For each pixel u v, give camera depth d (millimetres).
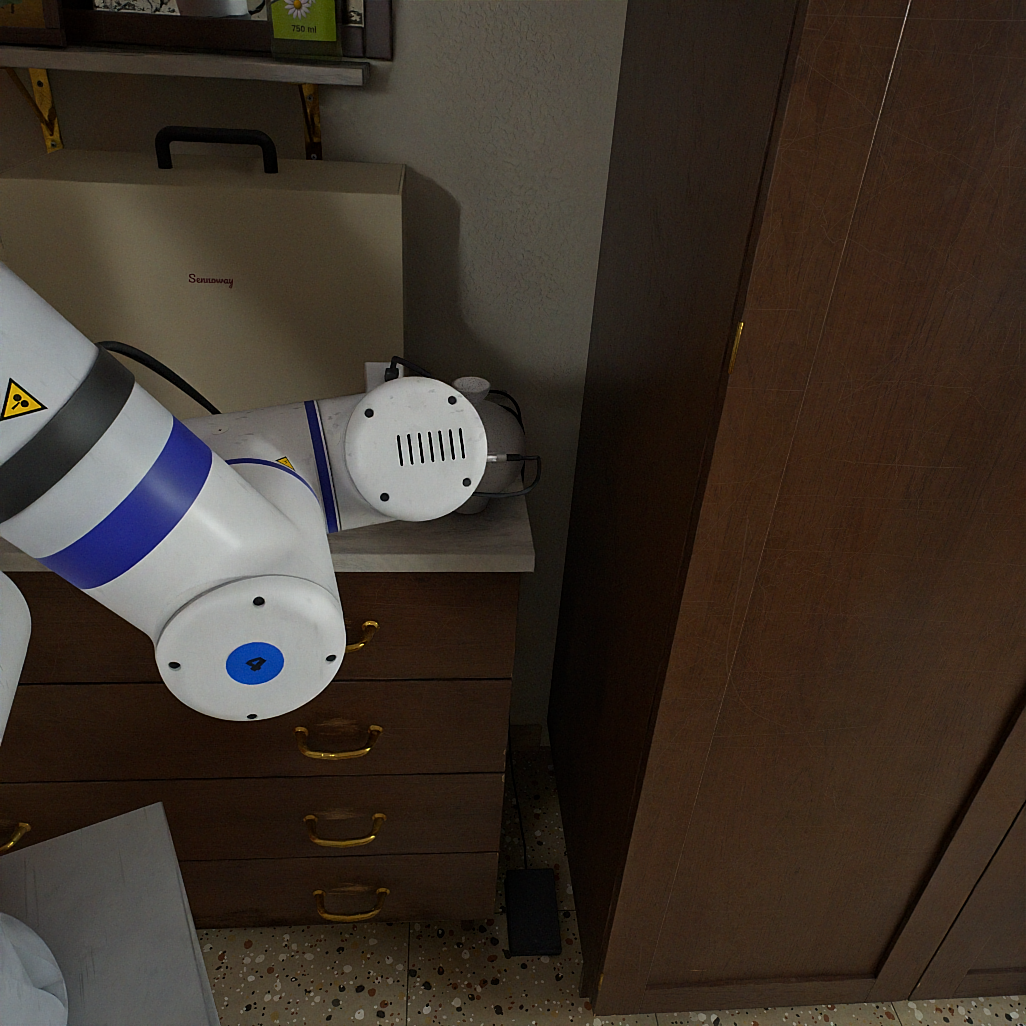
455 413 549
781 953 1181
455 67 1068
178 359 961
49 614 921
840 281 648
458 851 1204
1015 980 1258
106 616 928
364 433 535
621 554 1051
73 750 1037
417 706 1040
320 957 1357
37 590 902
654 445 897
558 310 1254
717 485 733
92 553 383
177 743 1044
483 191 1153
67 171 892
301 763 1080
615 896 1080
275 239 897
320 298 936
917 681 898
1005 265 651
